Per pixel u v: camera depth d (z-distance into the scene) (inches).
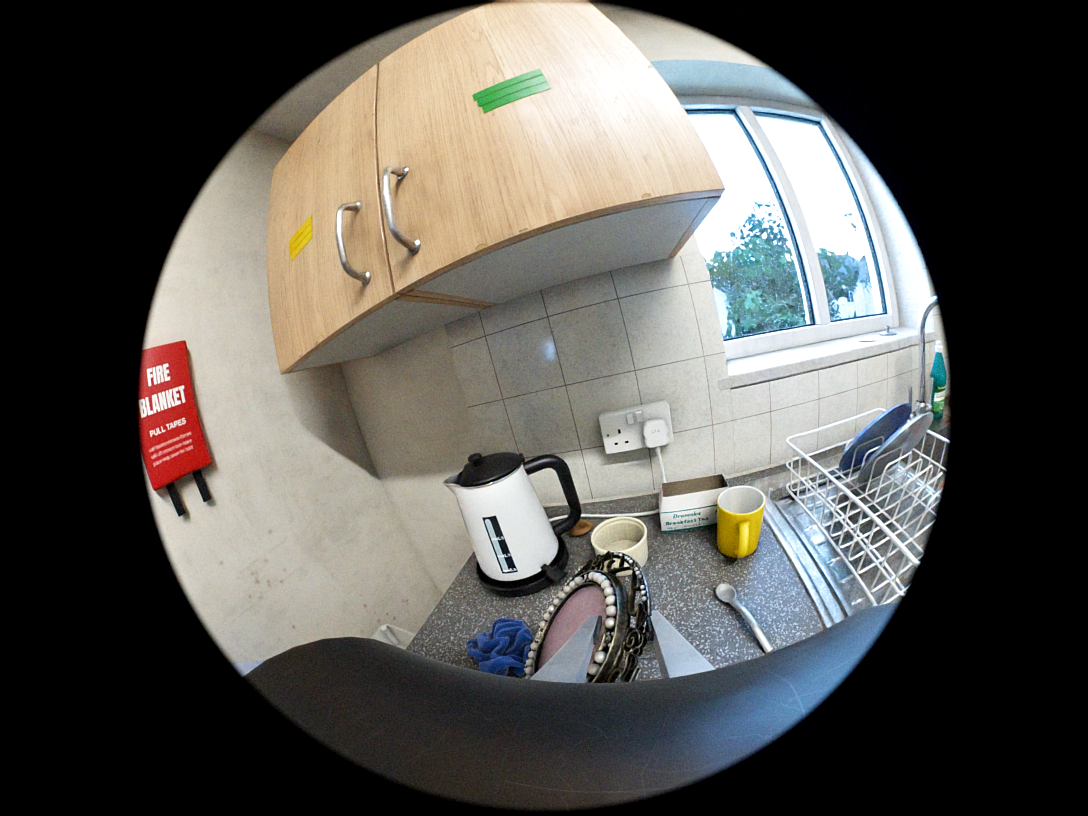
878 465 10.34
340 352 19.55
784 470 19.01
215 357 13.95
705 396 20.83
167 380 8.15
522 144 8.92
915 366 12.13
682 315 19.76
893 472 10.43
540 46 6.56
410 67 7.91
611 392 22.76
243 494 15.32
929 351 10.55
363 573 26.21
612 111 7.54
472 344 24.68
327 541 23.20
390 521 33.18
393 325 18.34
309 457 23.98
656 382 21.63
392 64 7.85
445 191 10.27
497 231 10.32
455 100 8.59
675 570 14.54
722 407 20.64
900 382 13.55
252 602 11.90
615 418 21.86
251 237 16.24
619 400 22.76
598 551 15.94
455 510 30.95
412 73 8.11
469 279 14.22
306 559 19.86
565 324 22.26
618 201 8.89
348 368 30.06
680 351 20.51
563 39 6.13
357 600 23.76
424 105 8.91
